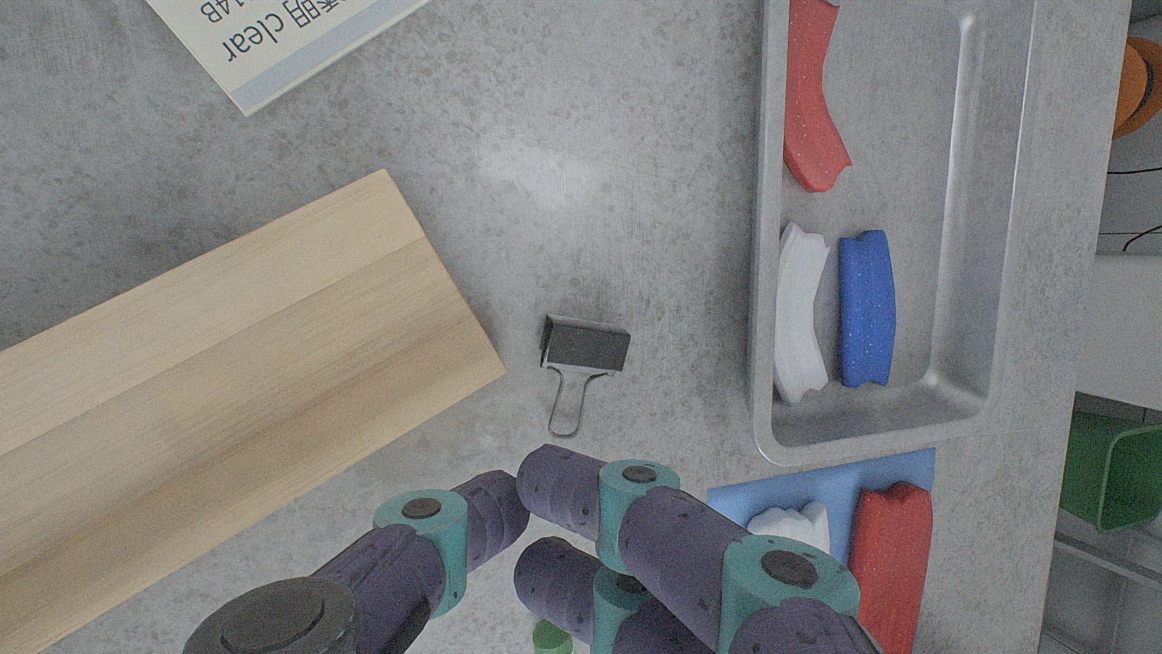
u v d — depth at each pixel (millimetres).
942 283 260
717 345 230
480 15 179
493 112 186
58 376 142
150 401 158
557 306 204
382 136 176
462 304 183
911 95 238
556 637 213
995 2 233
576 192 200
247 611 57
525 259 197
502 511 92
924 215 251
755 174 213
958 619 314
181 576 177
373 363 176
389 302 175
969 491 299
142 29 152
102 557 153
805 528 245
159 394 158
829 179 219
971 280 253
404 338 178
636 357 219
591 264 206
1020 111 230
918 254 254
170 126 157
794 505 258
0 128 145
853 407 251
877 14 225
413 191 181
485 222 191
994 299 245
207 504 158
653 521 70
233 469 163
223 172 163
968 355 257
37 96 147
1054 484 323
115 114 153
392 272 174
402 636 66
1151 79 1128
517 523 94
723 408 236
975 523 305
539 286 201
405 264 175
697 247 220
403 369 175
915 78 237
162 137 157
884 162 239
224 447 166
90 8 147
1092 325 1067
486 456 205
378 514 82
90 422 154
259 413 168
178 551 156
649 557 68
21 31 144
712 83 210
